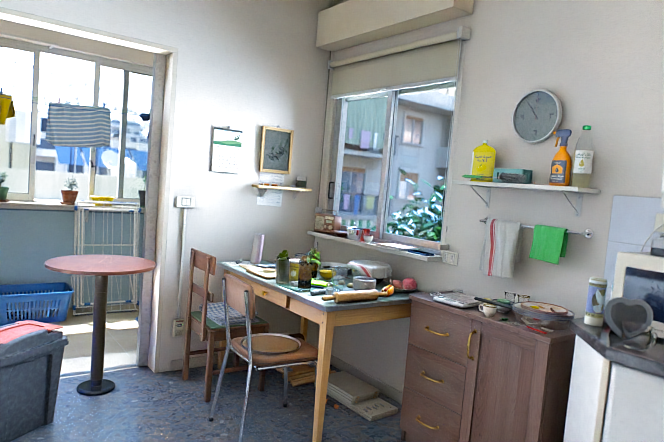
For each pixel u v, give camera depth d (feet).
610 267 7.240
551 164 7.760
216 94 11.216
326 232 12.403
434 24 10.048
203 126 11.117
